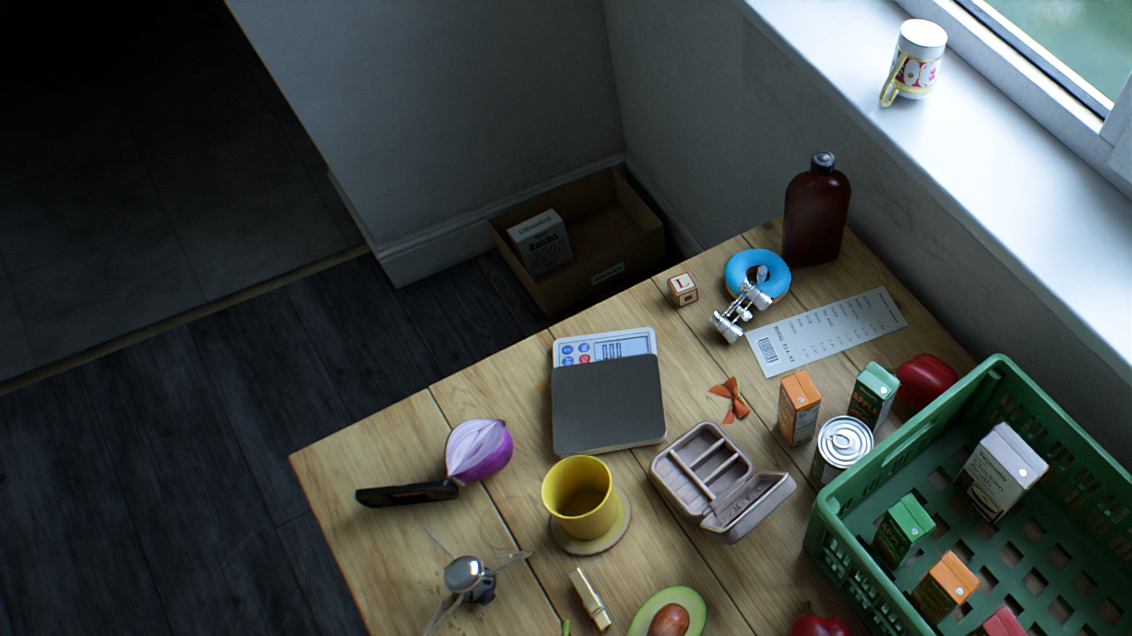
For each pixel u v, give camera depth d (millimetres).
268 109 2052
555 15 1580
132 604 1345
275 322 1700
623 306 1030
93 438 1494
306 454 847
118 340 1613
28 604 1320
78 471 1455
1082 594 892
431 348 1727
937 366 983
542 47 1614
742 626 820
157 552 1399
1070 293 866
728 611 826
